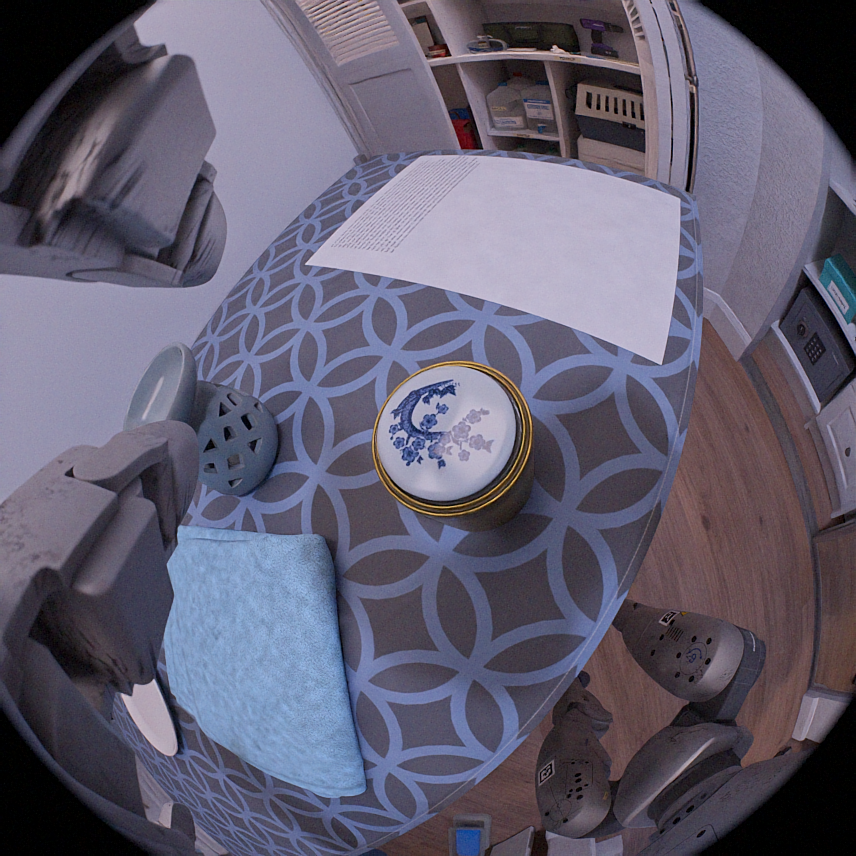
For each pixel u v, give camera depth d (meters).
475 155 0.403
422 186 0.396
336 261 0.375
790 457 0.640
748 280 0.616
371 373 0.290
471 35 0.602
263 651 0.194
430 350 0.280
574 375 0.234
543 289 0.269
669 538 0.764
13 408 0.166
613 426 0.211
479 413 0.147
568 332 0.248
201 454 0.218
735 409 0.798
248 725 0.169
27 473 0.202
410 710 0.178
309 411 0.297
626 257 0.256
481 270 0.298
